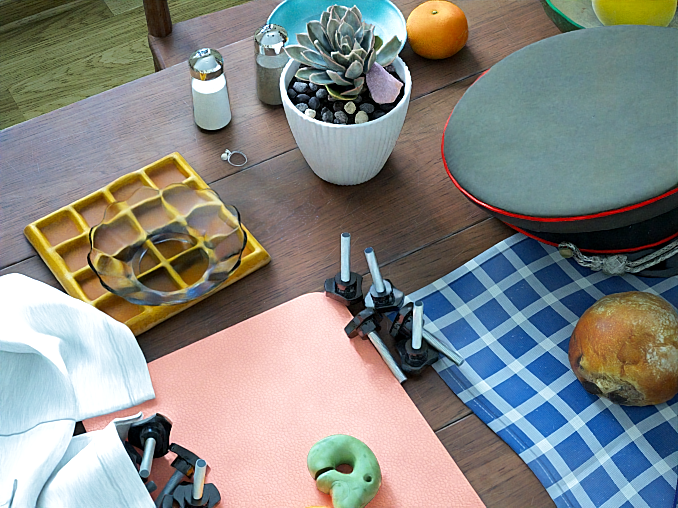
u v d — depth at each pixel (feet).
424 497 3.218
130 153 4.029
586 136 3.593
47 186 3.942
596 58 3.818
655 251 3.667
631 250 3.649
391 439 3.328
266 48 3.959
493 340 3.537
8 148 4.051
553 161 3.561
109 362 3.441
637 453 3.300
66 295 3.560
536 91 3.807
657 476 3.256
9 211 3.878
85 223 3.776
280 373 3.467
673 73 3.640
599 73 3.769
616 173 3.426
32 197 3.913
